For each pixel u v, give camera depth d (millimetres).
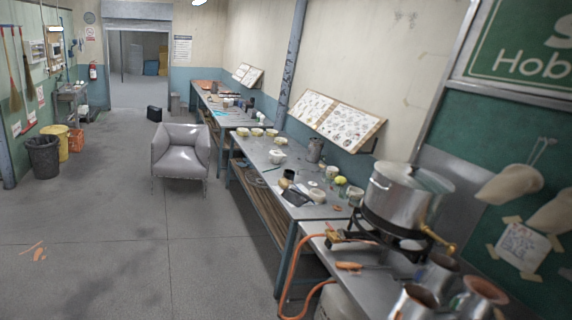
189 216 2855
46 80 4191
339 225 1584
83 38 5414
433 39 1515
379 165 1362
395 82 1751
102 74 6014
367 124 1903
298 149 2711
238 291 2055
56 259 2272
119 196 3143
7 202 2963
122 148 4377
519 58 1055
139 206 2982
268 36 3689
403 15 1697
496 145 1132
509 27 1085
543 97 986
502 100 1114
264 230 2696
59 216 2779
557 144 962
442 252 1340
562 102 938
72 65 5534
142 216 2827
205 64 6133
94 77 5875
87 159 3976
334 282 1530
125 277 2134
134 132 5057
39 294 1974
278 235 2015
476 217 1199
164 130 3373
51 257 2289
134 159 4031
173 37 5855
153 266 2242
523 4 1044
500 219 1118
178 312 1887
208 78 6259
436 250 1368
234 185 3457
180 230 2652
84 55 5832
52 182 3368
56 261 2253
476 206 1199
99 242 2467
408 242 1473
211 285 2095
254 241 2550
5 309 1862
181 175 3041
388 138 1801
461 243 1257
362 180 2023
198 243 2500
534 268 1017
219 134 3912
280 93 3100
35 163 3309
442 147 1344
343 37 2232
